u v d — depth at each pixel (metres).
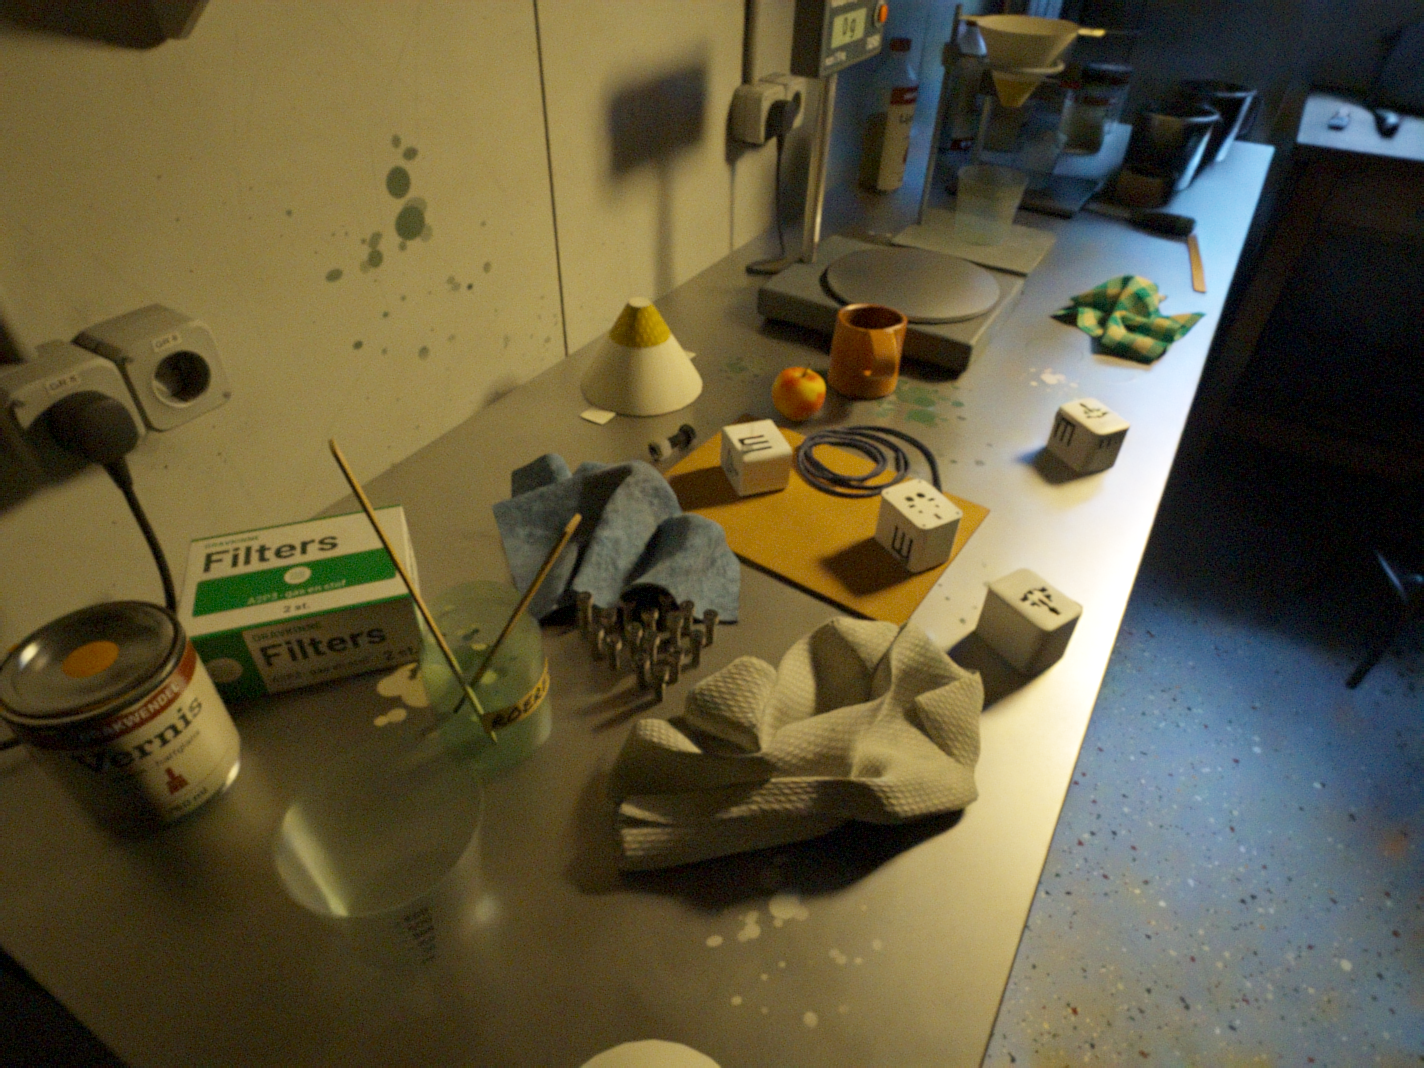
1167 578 2.157
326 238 0.748
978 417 1.004
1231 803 1.658
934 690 0.662
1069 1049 1.313
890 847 0.575
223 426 0.725
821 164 1.131
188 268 0.656
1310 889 1.528
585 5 0.921
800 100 1.314
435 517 0.829
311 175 0.716
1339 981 1.407
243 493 0.764
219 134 0.642
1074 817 1.622
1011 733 0.651
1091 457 0.906
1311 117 2.151
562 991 0.498
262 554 0.676
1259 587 2.143
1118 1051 1.314
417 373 0.894
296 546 0.685
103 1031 0.476
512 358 1.016
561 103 0.940
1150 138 1.631
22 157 0.545
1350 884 1.538
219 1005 0.488
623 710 0.656
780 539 0.813
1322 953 1.441
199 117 0.626
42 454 0.566
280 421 0.771
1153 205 1.594
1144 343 1.114
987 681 0.691
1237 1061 1.310
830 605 0.753
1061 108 2.804
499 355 0.994
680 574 0.703
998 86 1.278
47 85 0.543
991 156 1.822
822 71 0.991
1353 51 2.381
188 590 0.643
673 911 0.537
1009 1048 1.311
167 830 0.569
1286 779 1.705
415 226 0.825
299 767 0.609
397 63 0.749
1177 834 1.602
